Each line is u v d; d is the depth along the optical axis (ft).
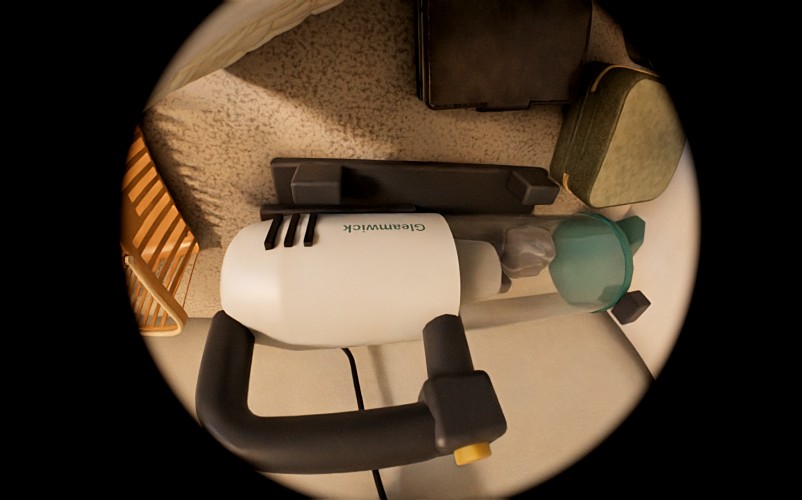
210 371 0.327
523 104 0.499
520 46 0.430
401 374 0.840
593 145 0.527
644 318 0.907
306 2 0.338
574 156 0.595
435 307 0.458
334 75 0.489
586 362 0.925
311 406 0.721
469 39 0.412
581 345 0.988
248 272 0.405
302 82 0.485
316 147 0.570
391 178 0.608
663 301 0.829
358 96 0.522
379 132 0.576
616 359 0.937
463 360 0.400
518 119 0.614
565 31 0.421
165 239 0.481
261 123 0.515
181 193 0.564
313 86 0.493
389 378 0.825
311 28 0.431
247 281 0.401
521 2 0.383
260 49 0.433
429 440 0.305
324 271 0.419
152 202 0.455
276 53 0.444
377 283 0.433
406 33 0.465
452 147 0.630
